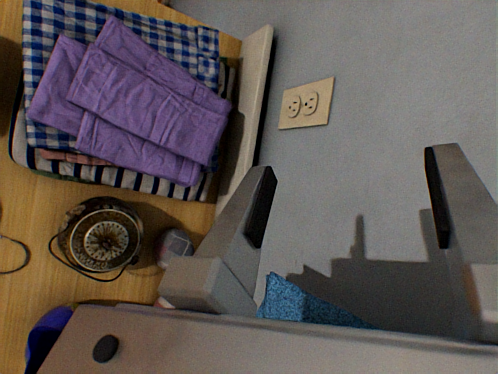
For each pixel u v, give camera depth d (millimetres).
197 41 491
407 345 52
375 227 359
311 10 506
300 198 472
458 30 309
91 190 501
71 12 391
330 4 470
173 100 450
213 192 619
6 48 427
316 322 262
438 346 51
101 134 405
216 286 79
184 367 63
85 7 399
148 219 555
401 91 353
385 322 334
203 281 78
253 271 101
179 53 476
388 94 366
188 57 484
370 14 404
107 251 439
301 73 508
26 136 411
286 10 567
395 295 329
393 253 337
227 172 599
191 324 69
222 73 563
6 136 437
